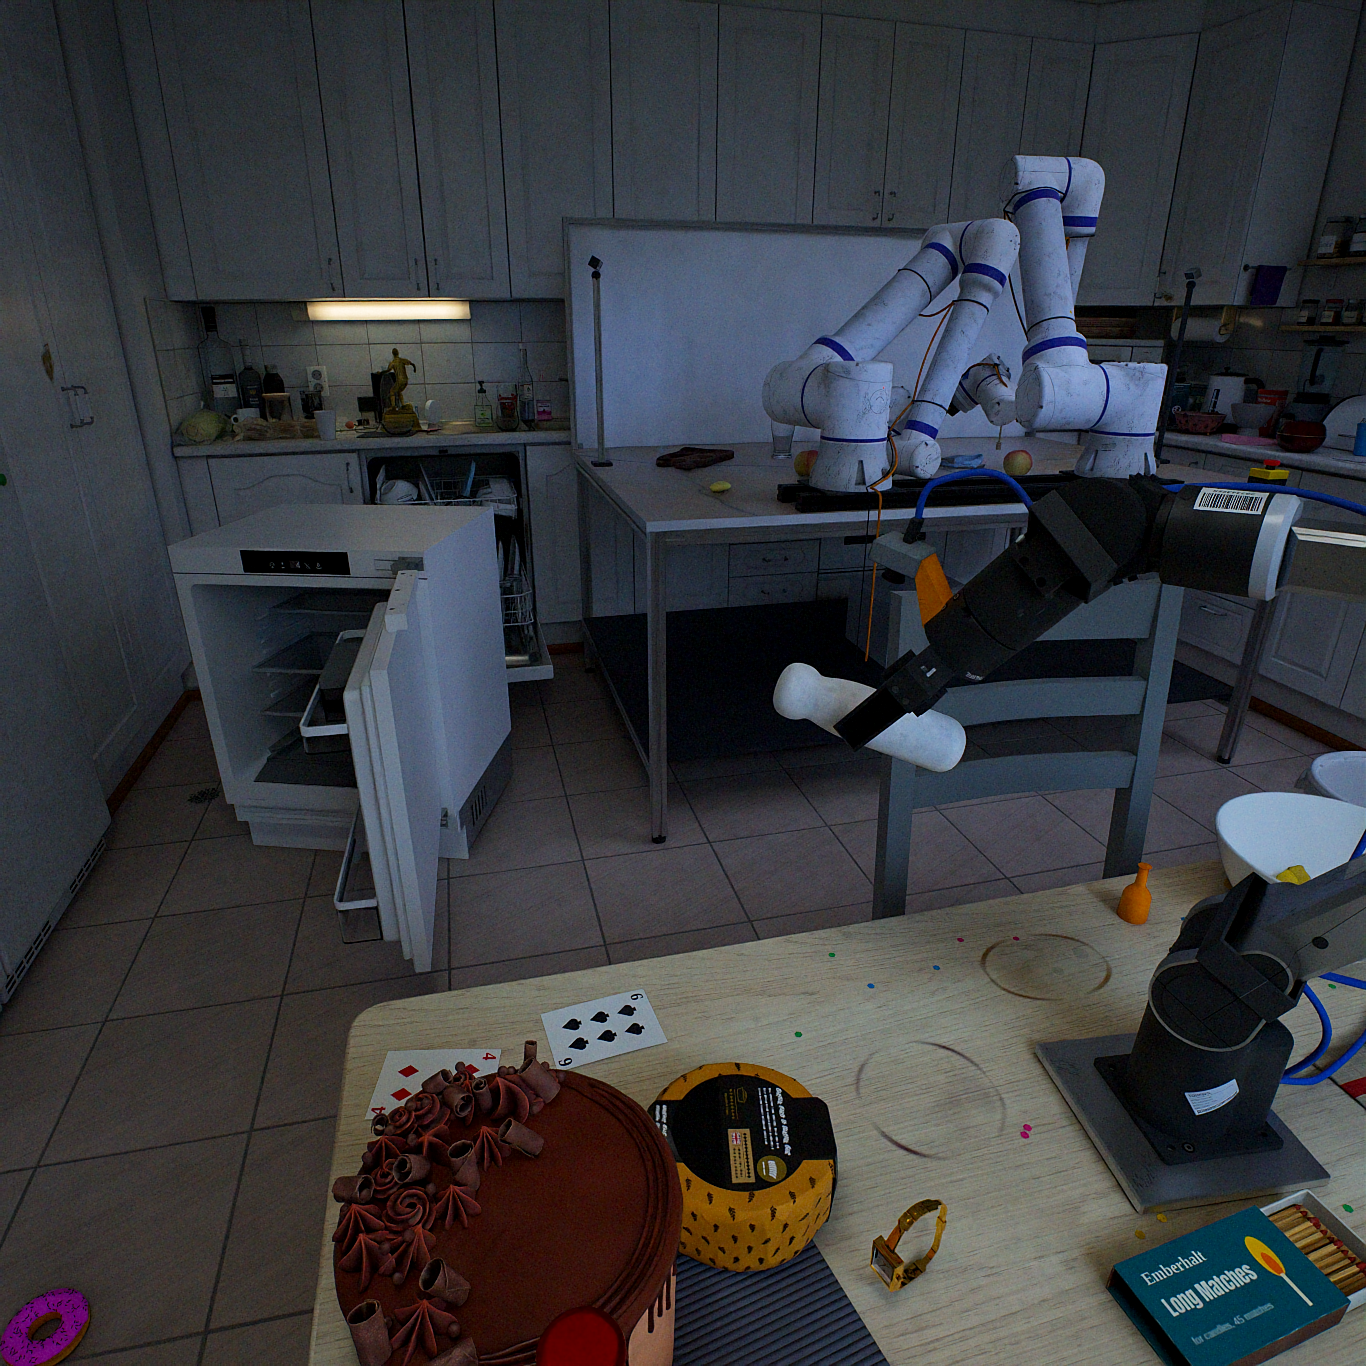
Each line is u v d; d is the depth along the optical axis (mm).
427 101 2888
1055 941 774
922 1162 566
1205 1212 529
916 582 584
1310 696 2828
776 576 3599
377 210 2977
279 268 2971
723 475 2502
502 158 3026
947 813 2391
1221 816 812
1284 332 3318
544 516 3267
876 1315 475
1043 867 2148
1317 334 3181
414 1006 700
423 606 1857
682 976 734
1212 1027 513
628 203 3164
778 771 2619
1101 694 1158
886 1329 468
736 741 2293
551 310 3542
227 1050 1594
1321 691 2716
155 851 2209
